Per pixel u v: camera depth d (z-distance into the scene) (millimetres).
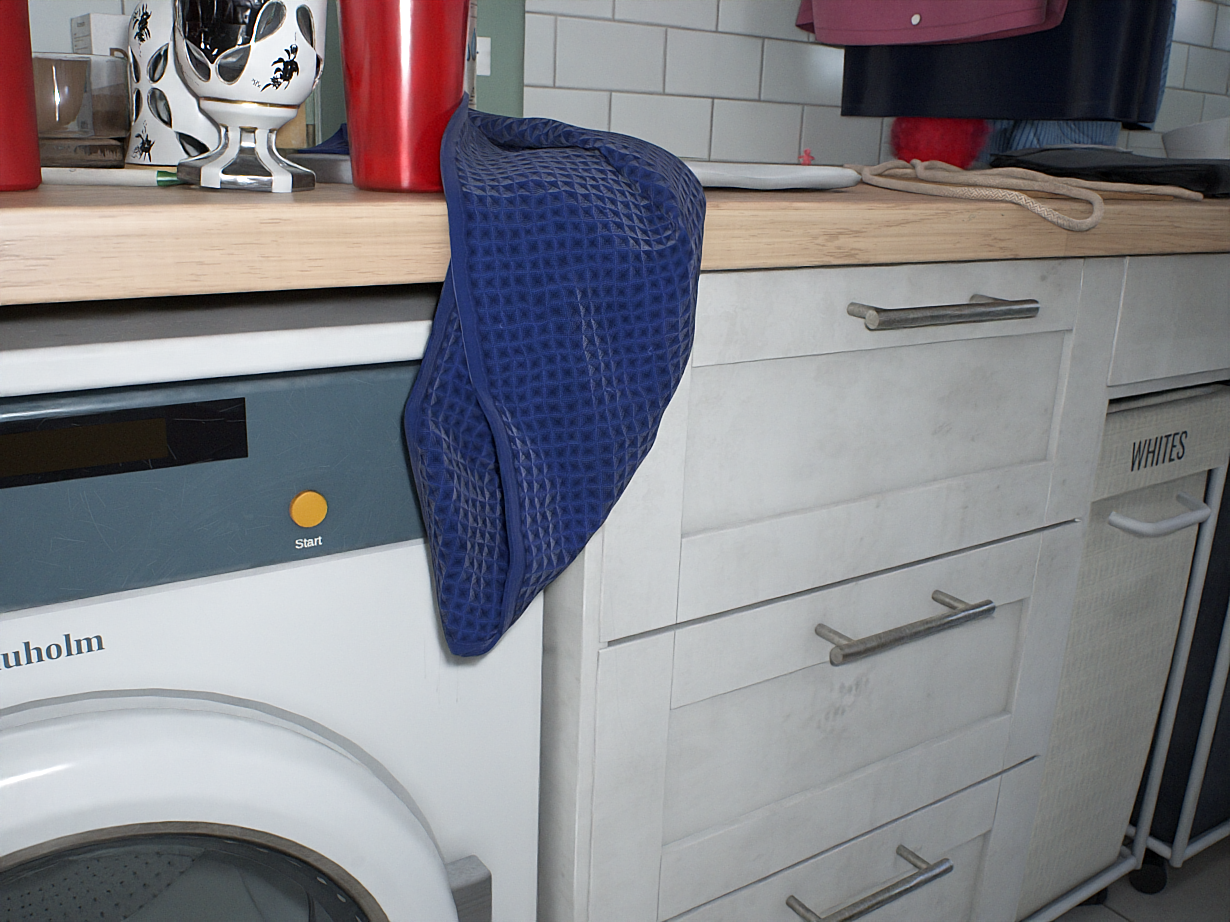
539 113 1256
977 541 906
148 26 574
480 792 724
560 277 538
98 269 445
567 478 562
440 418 553
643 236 559
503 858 750
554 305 540
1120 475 1117
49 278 436
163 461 547
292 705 630
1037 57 1185
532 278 537
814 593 810
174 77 578
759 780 842
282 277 489
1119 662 1245
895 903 997
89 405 522
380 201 510
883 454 824
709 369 708
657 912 806
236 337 559
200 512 565
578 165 568
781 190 766
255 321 595
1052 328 889
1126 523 1113
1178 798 1425
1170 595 1280
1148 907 1457
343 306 652
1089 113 1120
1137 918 1435
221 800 569
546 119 605
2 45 484
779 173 757
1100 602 1184
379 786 648
